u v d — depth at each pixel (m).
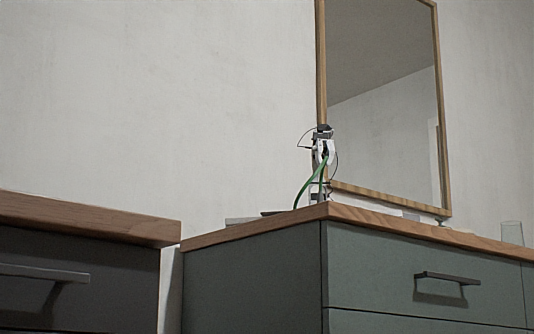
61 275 0.838
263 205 1.983
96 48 1.745
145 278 0.958
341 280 1.400
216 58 1.989
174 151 1.829
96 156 1.681
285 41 2.185
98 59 1.742
